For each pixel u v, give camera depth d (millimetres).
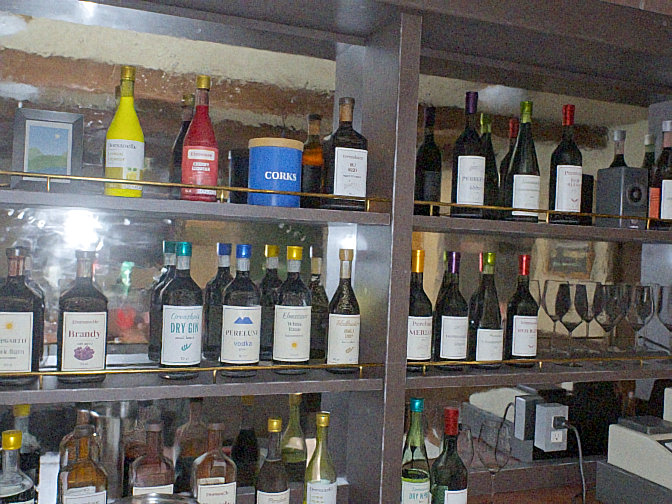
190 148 1324
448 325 1540
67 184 1253
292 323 1407
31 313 1212
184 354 1313
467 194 1545
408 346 1508
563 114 1666
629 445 1624
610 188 1729
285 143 1363
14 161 1227
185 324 1312
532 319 1630
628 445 1627
